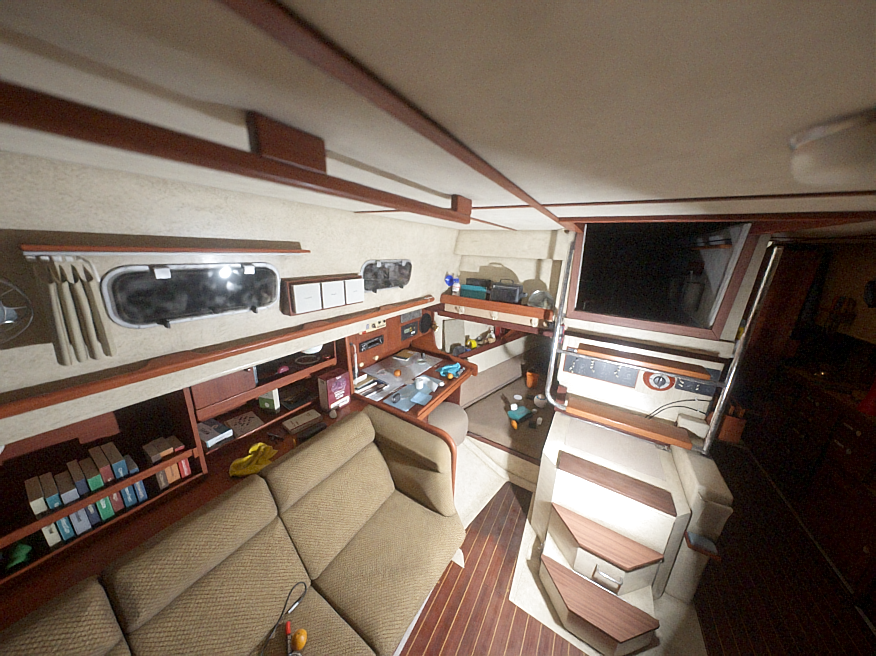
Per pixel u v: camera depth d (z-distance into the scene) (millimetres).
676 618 1390
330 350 1846
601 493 1442
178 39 213
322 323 1337
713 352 1552
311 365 1720
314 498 1272
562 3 167
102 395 795
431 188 708
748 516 1959
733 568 1626
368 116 324
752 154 392
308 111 319
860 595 1462
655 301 4296
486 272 2360
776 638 1337
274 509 1133
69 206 634
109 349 694
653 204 798
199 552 923
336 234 1263
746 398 2845
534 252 1963
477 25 186
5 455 951
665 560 1371
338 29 195
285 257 1100
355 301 1410
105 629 758
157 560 858
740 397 2828
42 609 738
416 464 1497
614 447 1718
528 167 495
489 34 193
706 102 266
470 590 1462
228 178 699
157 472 1075
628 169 482
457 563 1581
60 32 212
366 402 1811
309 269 1210
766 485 2236
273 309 1136
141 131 249
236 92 285
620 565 1284
